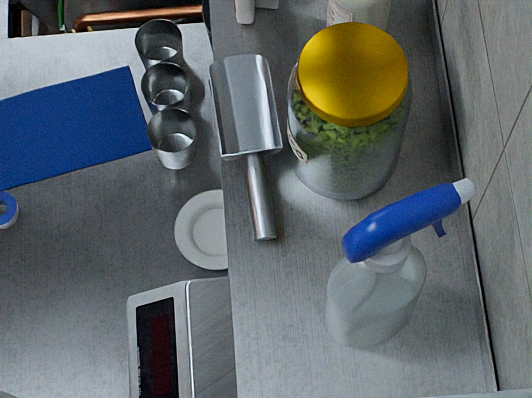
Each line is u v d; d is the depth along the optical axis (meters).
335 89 0.872
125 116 1.642
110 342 1.516
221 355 1.400
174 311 1.445
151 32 1.643
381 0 0.966
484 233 0.924
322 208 1.005
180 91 1.653
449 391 0.940
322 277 0.980
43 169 1.613
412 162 1.020
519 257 0.807
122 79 1.665
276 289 0.977
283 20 1.079
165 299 1.459
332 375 0.947
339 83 0.874
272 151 1.007
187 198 1.593
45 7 2.094
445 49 1.031
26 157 1.620
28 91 1.661
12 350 1.515
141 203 1.592
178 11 1.792
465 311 0.966
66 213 1.589
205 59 1.678
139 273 1.552
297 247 0.991
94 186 1.603
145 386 1.438
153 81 1.621
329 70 0.878
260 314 0.969
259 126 1.027
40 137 1.632
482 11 0.861
